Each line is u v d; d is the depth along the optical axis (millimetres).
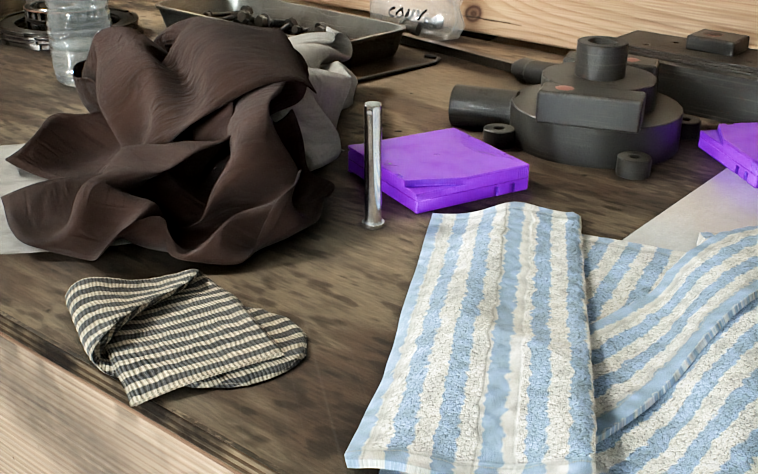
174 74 714
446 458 402
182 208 638
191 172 668
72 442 537
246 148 625
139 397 461
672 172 773
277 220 607
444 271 581
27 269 589
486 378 450
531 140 799
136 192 632
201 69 689
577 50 806
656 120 786
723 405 428
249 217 608
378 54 1071
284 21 1156
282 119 681
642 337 503
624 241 636
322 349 510
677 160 800
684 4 1024
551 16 1129
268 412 457
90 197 596
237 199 634
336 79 822
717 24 1009
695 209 701
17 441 586
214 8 1256
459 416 426
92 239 600
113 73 719
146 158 642
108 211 601
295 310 549
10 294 559
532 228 628
